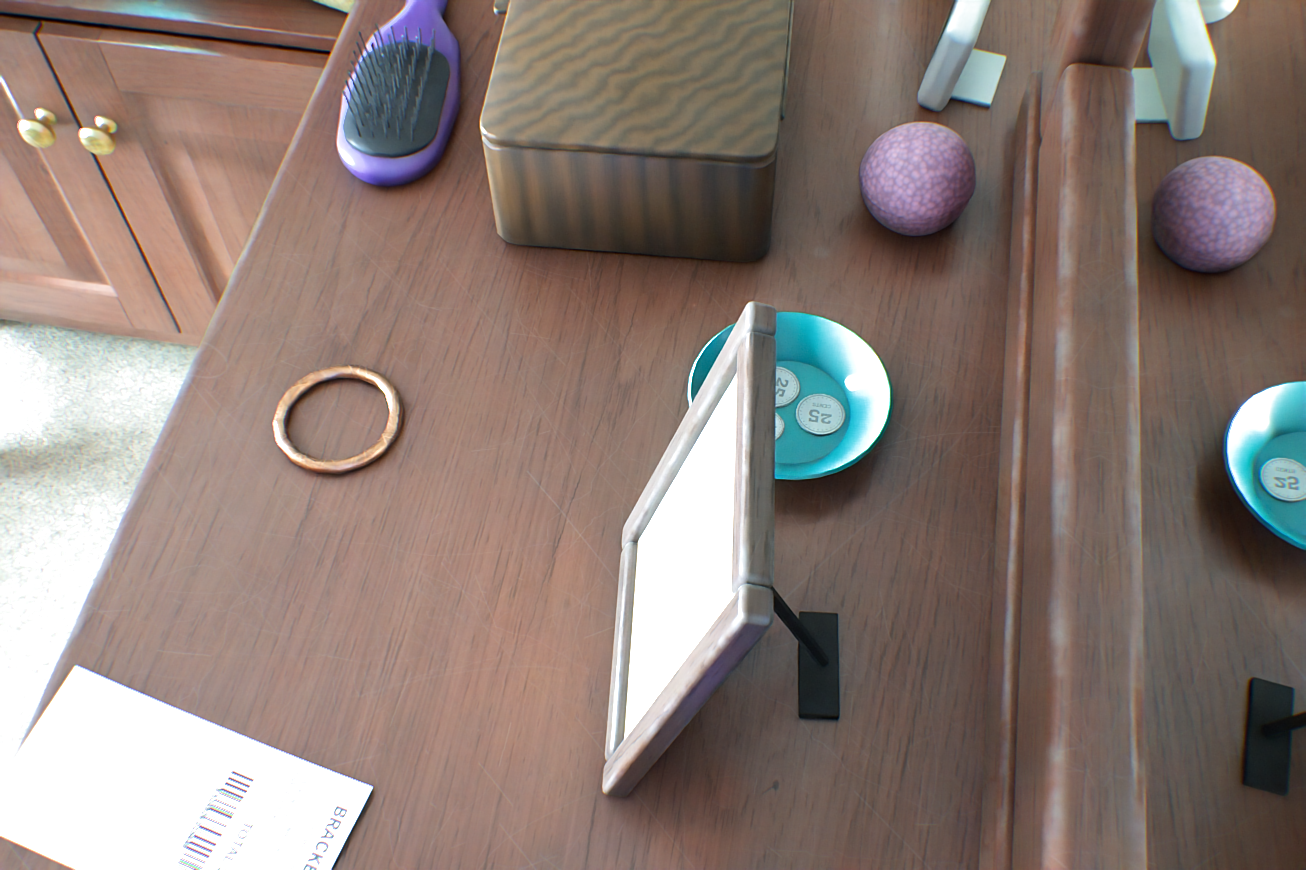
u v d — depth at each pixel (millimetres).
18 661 1541
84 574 1601
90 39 1291
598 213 720
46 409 1729
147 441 1702
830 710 599
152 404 1732
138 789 584
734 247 731
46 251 1585
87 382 1751
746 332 501
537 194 713
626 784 566
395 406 684
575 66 709
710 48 716
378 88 786
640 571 615
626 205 713
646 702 555
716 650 456
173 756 592
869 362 681
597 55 714
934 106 797
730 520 488
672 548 563
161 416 1722
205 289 1591
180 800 582
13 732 1496
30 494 1661
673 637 532
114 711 603
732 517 467
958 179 719
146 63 1303
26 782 585
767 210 712
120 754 592
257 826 575
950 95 792
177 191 1465
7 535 1630
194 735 597
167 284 1596
